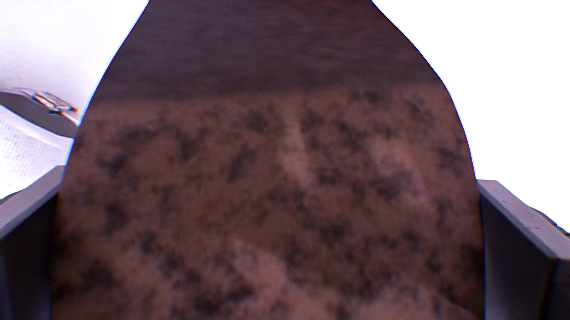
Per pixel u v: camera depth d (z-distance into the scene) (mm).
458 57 309
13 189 220
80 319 80
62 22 304
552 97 309
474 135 307
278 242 87
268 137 93
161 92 96
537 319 73
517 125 308
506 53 310
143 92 95
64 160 248
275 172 91
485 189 96
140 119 93
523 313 77
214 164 91
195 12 108
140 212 87
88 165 89
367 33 106
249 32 105
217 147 92
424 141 96
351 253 87
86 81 302
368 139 95
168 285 83
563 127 308
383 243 88
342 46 104
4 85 300
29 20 303
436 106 98
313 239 87
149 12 107
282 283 84
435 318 84
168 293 83
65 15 304
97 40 304
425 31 310
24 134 235
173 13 107
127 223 86
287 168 92
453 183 93
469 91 308
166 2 109
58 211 86
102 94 95
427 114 98
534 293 74
